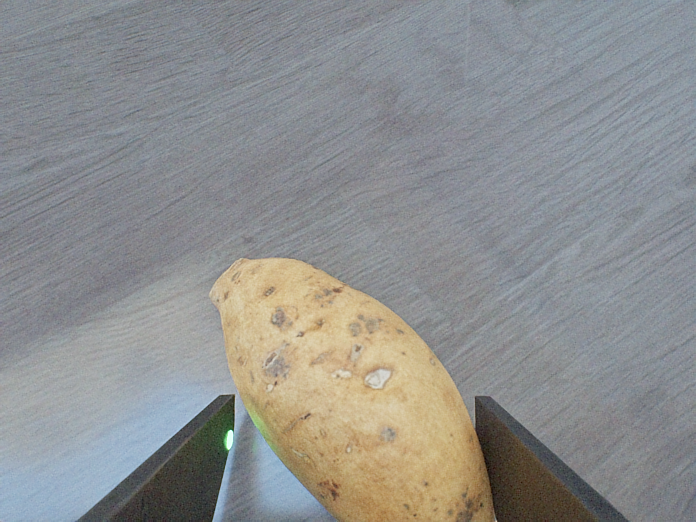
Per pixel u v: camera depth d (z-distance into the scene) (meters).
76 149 0.186
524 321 0.162
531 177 0.194
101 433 0.136
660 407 0.150
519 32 0.240
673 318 0.166
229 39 0.224
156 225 0.171
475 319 0.161
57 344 0.148
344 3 0.243
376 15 0.240
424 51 0.229
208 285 0.161
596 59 0.233
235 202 0.179
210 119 0.198
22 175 0.179
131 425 0.138
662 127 0.212
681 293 0.171
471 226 0.180
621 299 0.168
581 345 0.159
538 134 0.206
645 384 0.153
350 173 0.189
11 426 0.136
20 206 0.172
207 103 0.203
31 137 0.188
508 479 0.096
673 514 0.135
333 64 0.220
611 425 0.146
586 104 0.217
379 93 0.213
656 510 0.135
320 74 0.216
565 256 0.176
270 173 0.186
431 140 0.200
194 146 0.191
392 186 0.187
